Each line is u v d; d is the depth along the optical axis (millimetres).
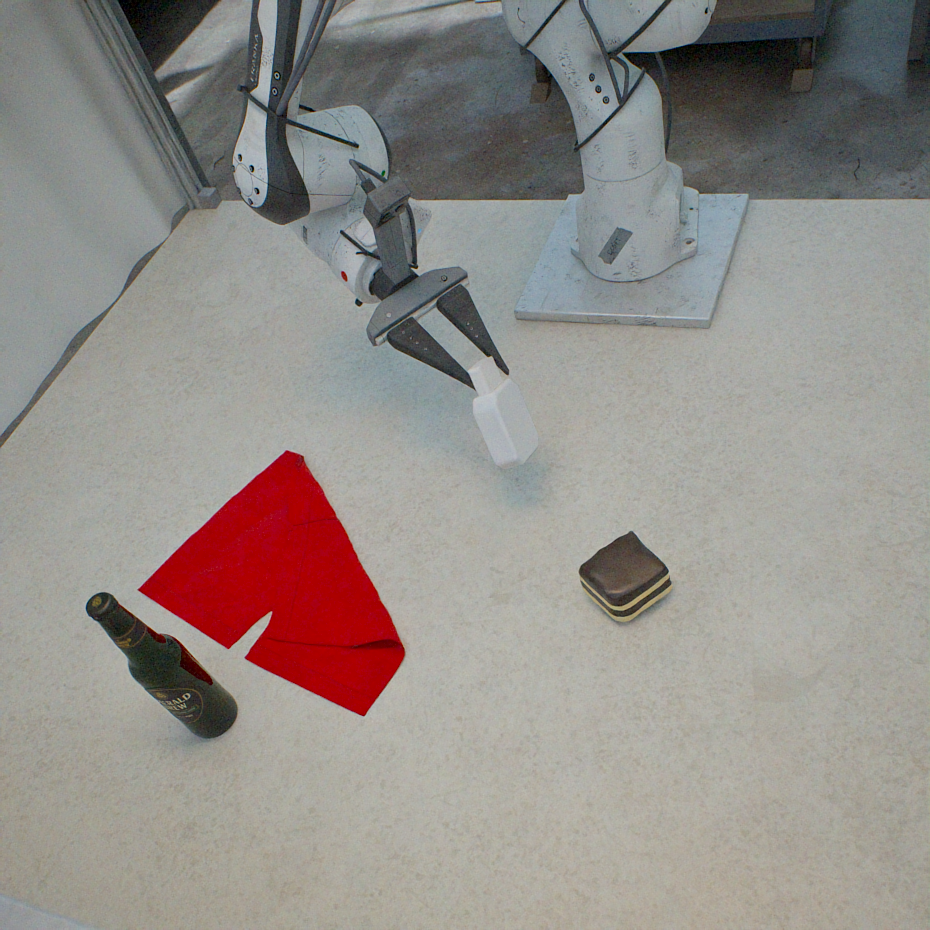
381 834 905
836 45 2858
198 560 1167
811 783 843
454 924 839
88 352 1489
